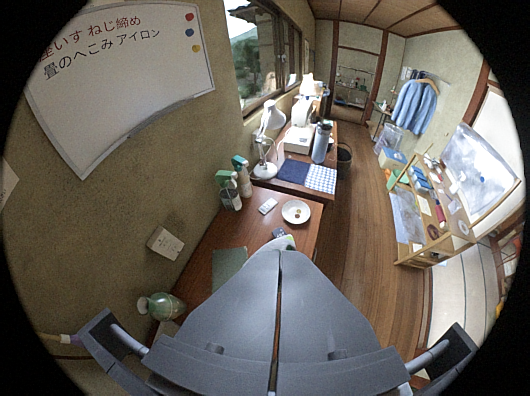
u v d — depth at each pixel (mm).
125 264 249
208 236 558
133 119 198
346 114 3265
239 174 566
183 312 346
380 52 1310
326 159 837
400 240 1002
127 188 239
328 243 1208
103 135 151
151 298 268
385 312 715
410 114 1069
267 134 937
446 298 510
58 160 81
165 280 395
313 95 1245
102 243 189
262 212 601
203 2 148
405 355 379
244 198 668
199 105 360
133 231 271
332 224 1322
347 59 2806
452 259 720
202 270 470
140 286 293
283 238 107
